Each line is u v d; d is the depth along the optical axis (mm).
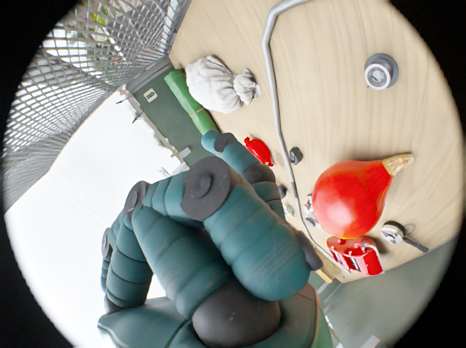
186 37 388
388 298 178
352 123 206
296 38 171
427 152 102
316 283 1097
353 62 132
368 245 298
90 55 187
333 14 98
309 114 283
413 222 167
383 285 256
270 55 235
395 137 145
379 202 165
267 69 261
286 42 190
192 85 446
